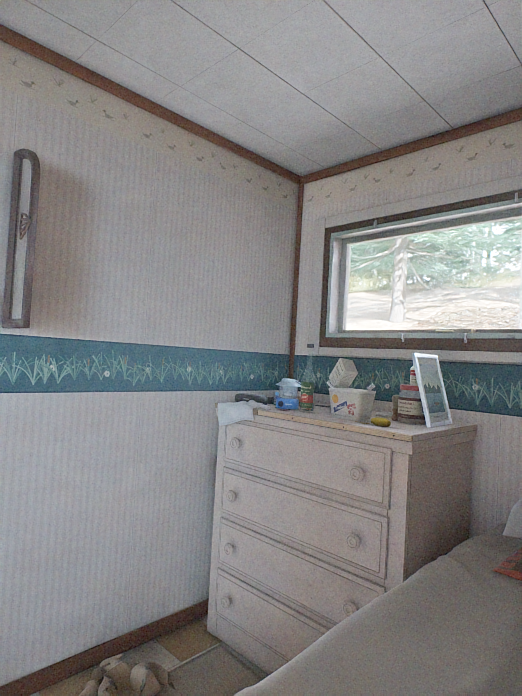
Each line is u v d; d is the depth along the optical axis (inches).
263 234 90.07
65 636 63.86
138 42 58.22
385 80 63.09
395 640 34.41
